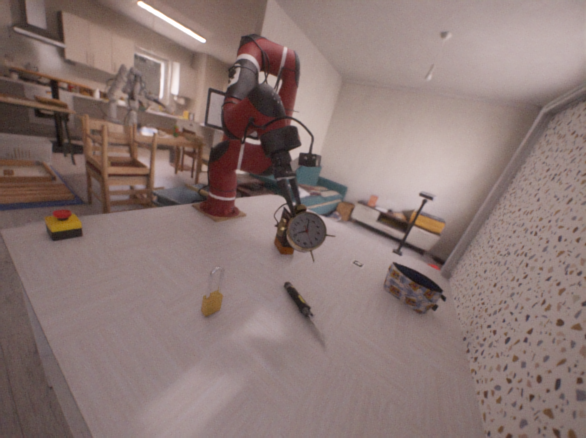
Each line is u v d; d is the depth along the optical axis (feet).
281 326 1.885
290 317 2.008
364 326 2.167
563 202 1.897
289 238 1.822
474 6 5.364
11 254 1.762
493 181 10.721
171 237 2.650
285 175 1.761
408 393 1.629
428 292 2.495
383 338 2.087
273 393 1.378
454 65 8.350
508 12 5.209
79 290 1.649
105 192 6.187
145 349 1.402
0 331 3.265
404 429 1.388
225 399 1.275
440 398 1.661
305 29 9.121
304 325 1.967
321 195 12.560
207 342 1.566
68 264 1.841
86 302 1.578
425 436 1.382
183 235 2.766
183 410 1.171
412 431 1.389
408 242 13.367
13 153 8.527
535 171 2.668
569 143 2.233
